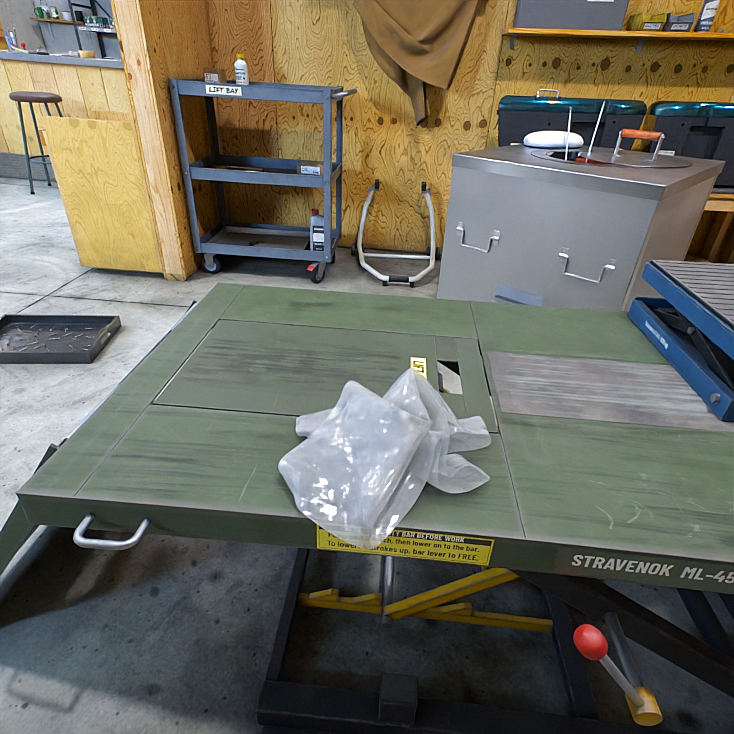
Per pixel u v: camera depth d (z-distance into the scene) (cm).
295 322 103.2
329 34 265.4
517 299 181.8
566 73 265.8
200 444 69.0
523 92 271.6
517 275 178.4
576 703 90.5
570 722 85.9
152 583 111.3
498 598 111.7
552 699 94.6
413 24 248.9
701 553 57.1
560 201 159.1
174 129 237.4
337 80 275.7
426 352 94.6
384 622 99.2
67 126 228.0
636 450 72.2
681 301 92.8
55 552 117.3
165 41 224.0
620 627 73.5
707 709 94.9
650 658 102.3
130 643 100.0
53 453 69.5
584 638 58.1
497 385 85.5
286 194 309.4
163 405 76.9
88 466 64.5
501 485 64.7
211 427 72.3
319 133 290.1
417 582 114.1
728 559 56.6
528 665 99.6
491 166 170.1
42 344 196.5
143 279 262.1
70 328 208.9
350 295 116.8
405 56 254.2
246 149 297.9
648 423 78.0
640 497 64.1
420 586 113.3
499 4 253.4
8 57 394.1
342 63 271.5
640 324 107.2
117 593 109.0
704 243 304.7
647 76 264.0
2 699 91.2
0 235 310.9
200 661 97.5
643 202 143.7
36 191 410.1
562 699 94.7
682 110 235.7
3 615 104.2
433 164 293.5
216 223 297.8
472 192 178.9
